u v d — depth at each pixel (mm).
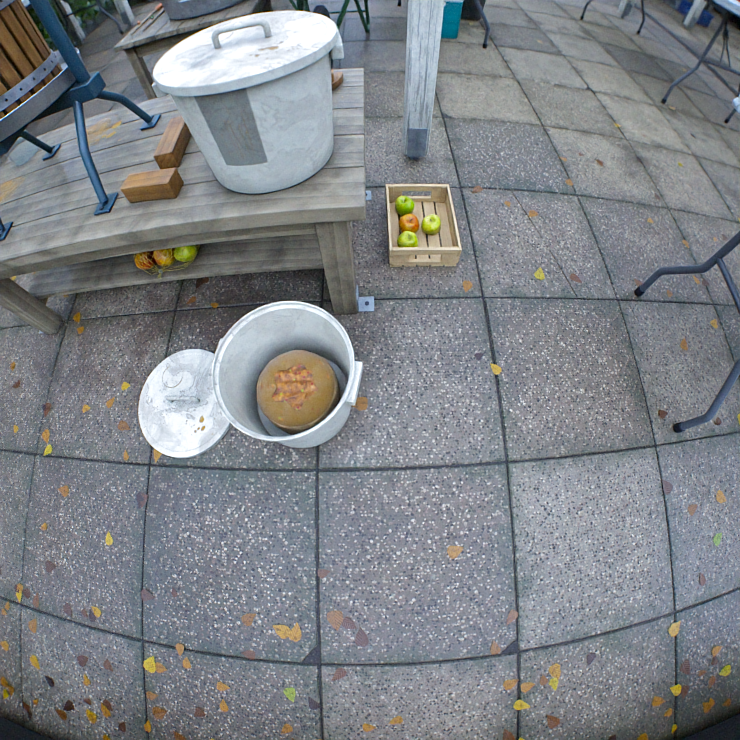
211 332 1063
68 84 501
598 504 857
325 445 935
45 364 1033
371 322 1065
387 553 833
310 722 667
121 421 956
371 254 1157
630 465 891
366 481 900
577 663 702
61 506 856
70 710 624
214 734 641
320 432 785
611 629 728
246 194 658
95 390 996
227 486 895
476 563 817
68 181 728
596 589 773
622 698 649
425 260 1113
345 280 908
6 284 832
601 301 1089
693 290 1112
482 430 943
